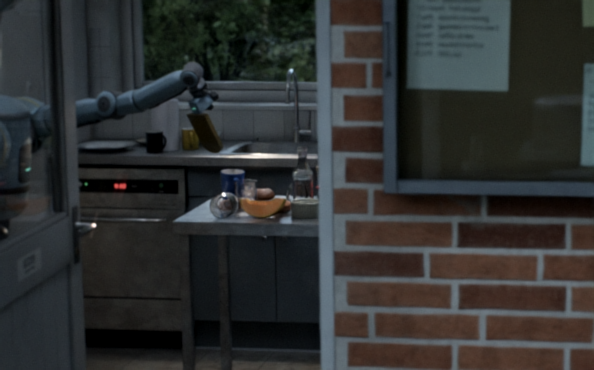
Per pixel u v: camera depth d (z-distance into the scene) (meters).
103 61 7.905
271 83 8.003
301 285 7.373
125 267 7.445
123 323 7.497
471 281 3.461
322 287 3.501
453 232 3.448
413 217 3.453
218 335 7.532
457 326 3.479
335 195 3.464
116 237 7.427
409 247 3.465
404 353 3.505
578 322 3.444
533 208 3.415
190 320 5.724
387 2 3.307
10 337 4.302
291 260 7.360
